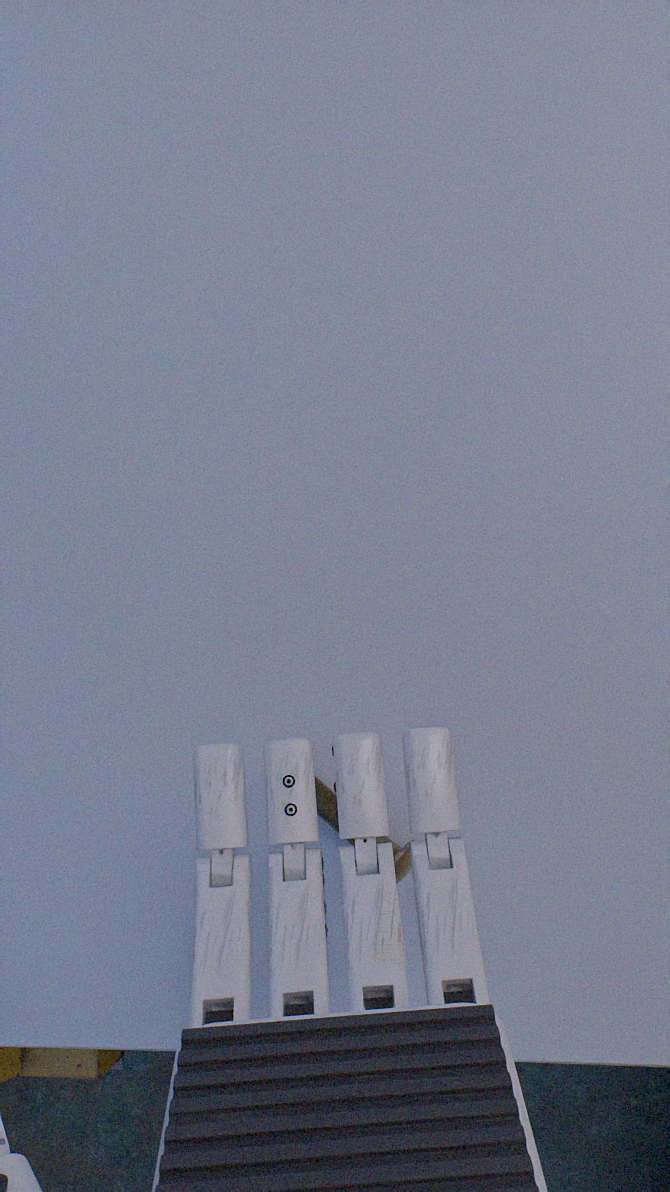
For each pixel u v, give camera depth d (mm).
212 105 417
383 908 271
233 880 279
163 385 422
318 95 404
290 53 407
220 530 415
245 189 413
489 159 385
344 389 401
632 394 370
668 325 367
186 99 420
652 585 368
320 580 403
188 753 419
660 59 368
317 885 277
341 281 401
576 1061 375
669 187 367
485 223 386
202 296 418
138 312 426
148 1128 1319
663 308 368
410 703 393
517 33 382
